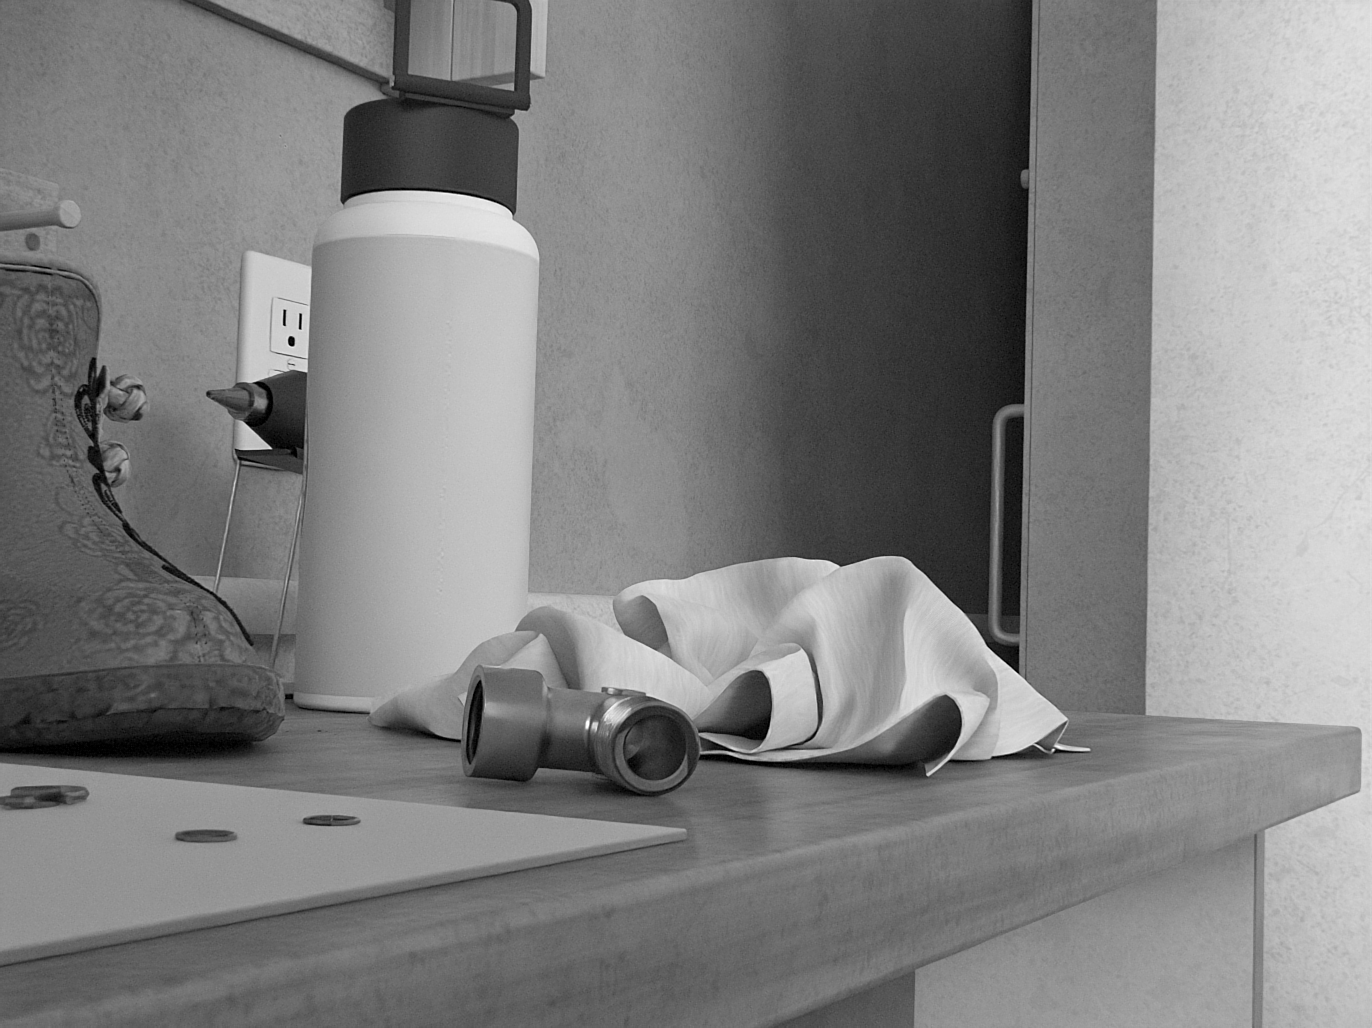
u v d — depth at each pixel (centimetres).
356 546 68.1
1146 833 50.6
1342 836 91.9
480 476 69.0
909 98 175.9
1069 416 145.9
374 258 68.6
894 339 172.7
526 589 71.9
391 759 47.5
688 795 40.3
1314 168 94.6
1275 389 94.9
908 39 175.7
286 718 63.5
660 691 51.5
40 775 38.3
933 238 181.3
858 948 33.6
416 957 22.2
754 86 147.5
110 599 46.3
